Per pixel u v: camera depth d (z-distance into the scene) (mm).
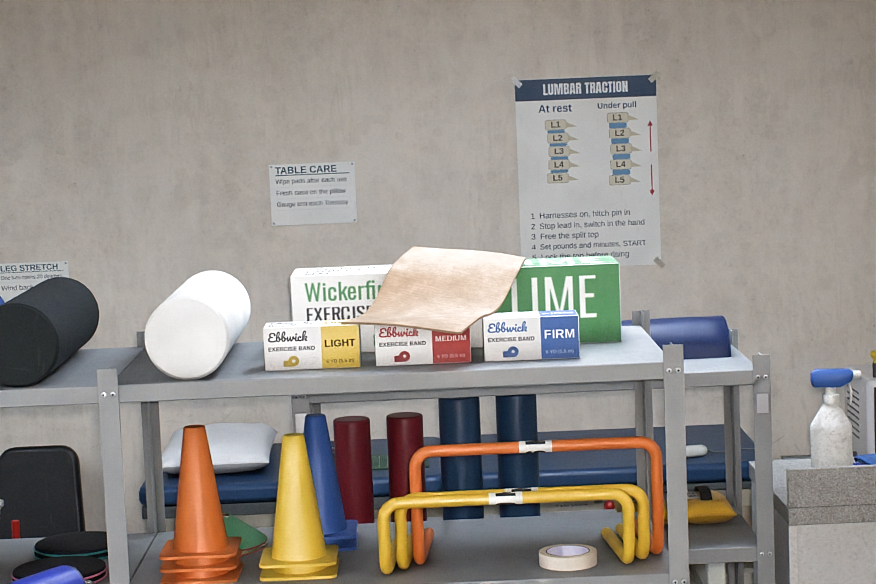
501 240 6424
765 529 4045
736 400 4422
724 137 6395
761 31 6358
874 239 6439
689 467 5778
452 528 3893
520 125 6380
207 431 6081
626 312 6456
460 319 3507
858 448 6065
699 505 4256
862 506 4038
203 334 3448
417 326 3471
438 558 3659
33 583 2844
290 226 6411
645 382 3945
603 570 3523
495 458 5983
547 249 6427
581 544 3621
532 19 6345
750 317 6463
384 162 6391
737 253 6439
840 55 6370
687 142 6396
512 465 4257
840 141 6401
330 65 6354
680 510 3471
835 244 6439
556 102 6373
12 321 3441
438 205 6409
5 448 6482
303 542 3564
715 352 4186
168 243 6412
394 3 6334
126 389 3436
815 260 6444
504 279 3664
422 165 6394
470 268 3688
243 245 6416
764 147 6401
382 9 6335
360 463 4238
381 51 6350
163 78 6352
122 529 3462
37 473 6359
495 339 3524
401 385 3441
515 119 6380
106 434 3443
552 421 6494
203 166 6385
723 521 4260
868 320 6469
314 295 3694
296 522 3563
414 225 6415
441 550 3719
